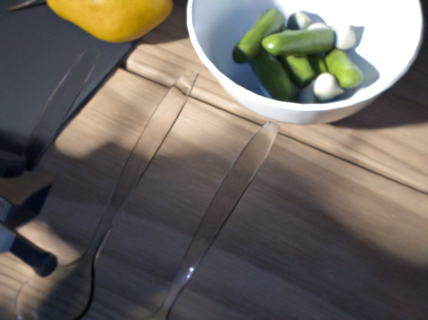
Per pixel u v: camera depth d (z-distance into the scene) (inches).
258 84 30.21
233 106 30.14
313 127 29.69
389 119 29.82
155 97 30.22
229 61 29.75
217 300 27.08
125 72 30.66
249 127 29.71
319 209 28.40
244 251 27.78
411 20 28.71
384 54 29.56
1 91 30.14
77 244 27.88
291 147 29.38
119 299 27.10
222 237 27.98
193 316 26.86
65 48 30.90
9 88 30.20
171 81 30.58
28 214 27.52
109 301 27.07
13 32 31.20
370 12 30.15
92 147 29.39
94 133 29.62
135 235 28.02
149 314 26.89
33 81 30.32
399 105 30.06
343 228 28.11
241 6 30.37
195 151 29.32
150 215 28.31
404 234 28.02
